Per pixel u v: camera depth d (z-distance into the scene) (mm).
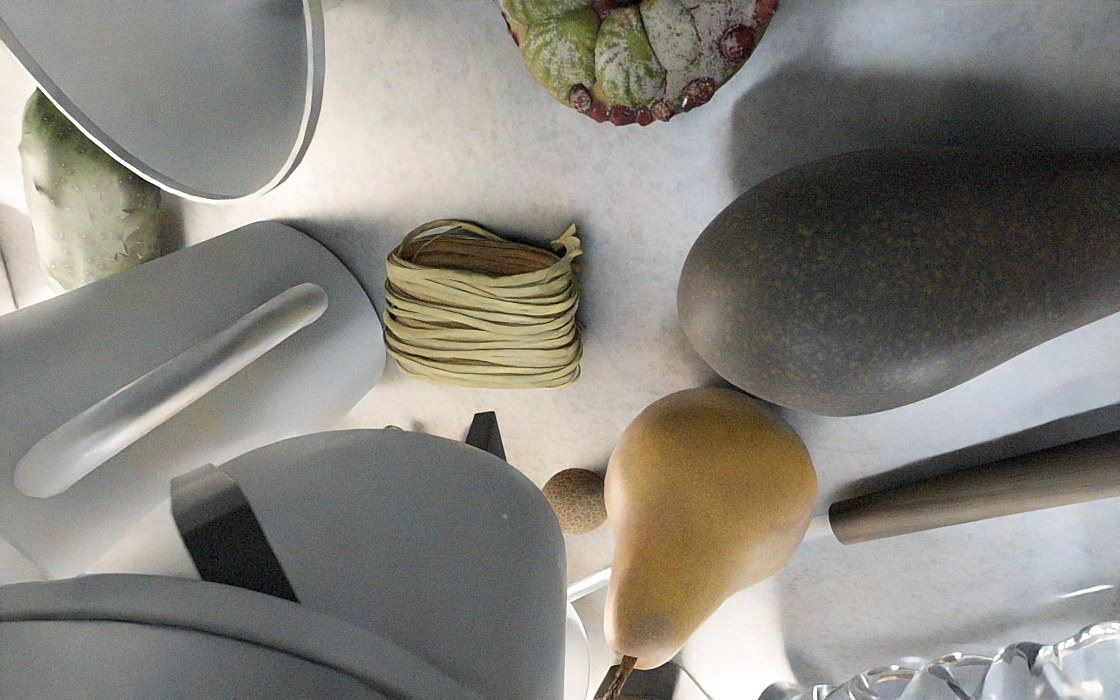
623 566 175
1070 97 141
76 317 204
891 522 208
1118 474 166
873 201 120
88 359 194
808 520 194
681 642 166
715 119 175
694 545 172
